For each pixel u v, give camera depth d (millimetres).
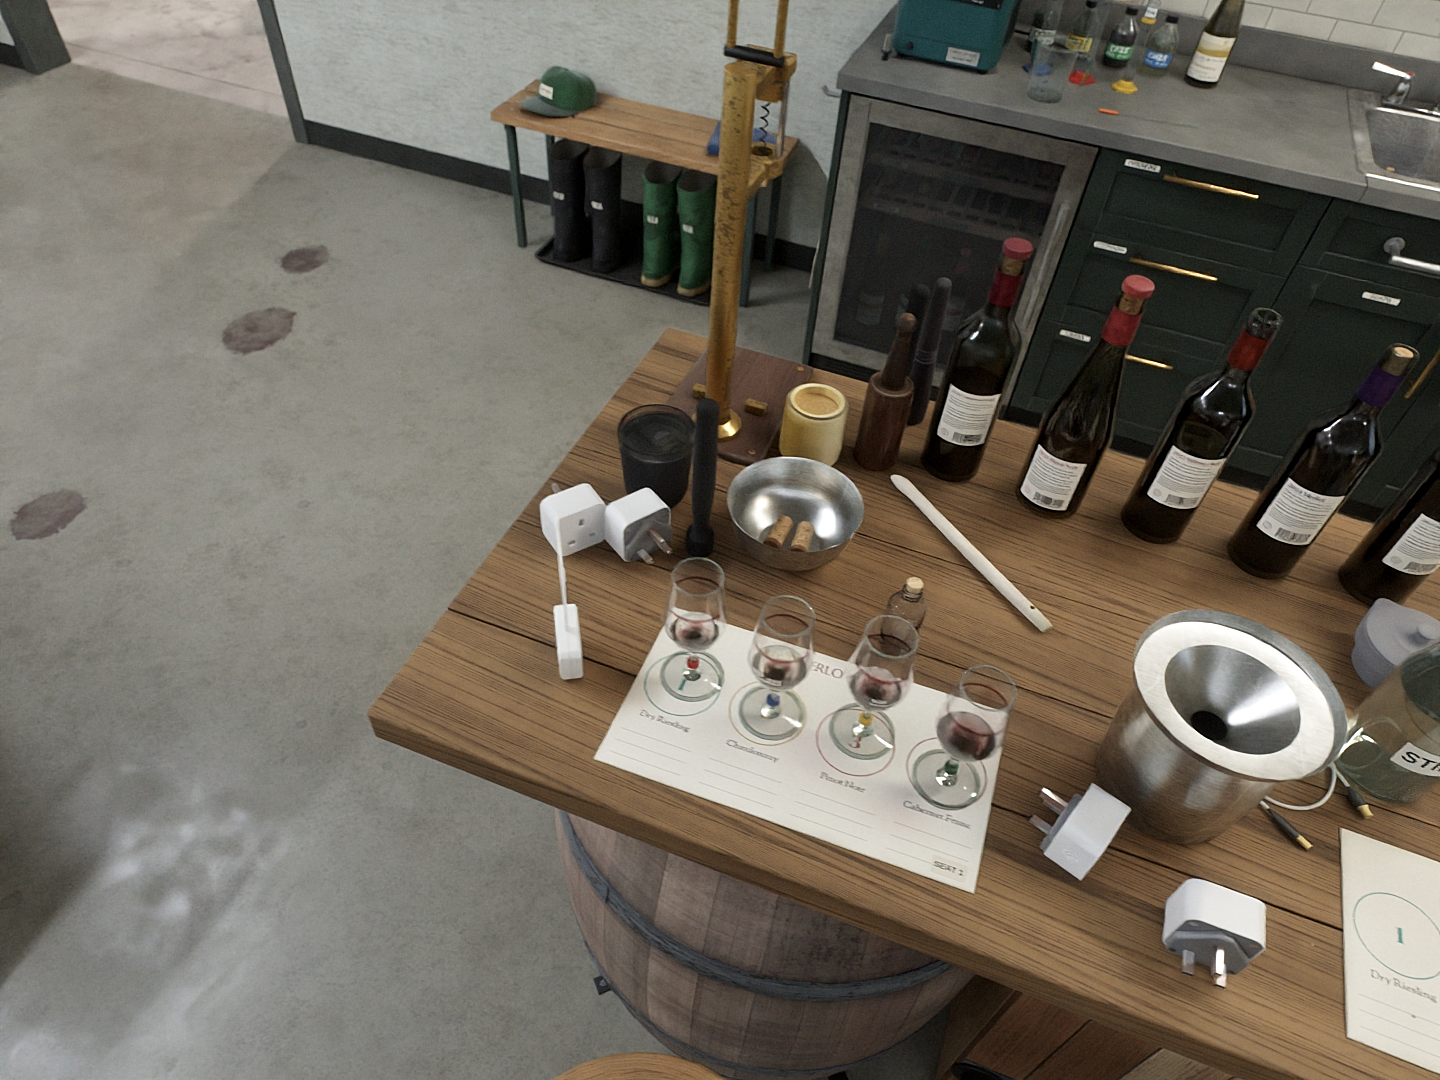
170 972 1685
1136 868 868
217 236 3280
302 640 2178
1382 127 2361
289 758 1978
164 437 2596
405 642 2192
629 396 1274
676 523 1122
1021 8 2560
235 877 1805
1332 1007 796
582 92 3018
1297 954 824
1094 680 1007
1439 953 830
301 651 2157
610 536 1067
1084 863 830
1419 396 2331
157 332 2902
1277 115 2271
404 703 934
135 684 2072
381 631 2208
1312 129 2229
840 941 1038
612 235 3195
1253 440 2575
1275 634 855
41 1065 1577
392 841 1872
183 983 1675
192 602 2230
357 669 2135
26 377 2725
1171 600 1090
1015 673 1006
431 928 1765
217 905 1768
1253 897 858
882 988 1119
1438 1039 782
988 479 1209
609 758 905
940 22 2263
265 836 1862
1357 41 2361
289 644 2168
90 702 2036
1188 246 2284
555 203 3161
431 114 3476
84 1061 1584
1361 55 2367
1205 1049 779
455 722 924
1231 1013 787
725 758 913
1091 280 2433
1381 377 936
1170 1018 781
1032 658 1021
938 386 2806
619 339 3029
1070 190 2293
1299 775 769
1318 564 1145
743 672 982
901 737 942
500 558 1068
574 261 3310
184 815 1881
